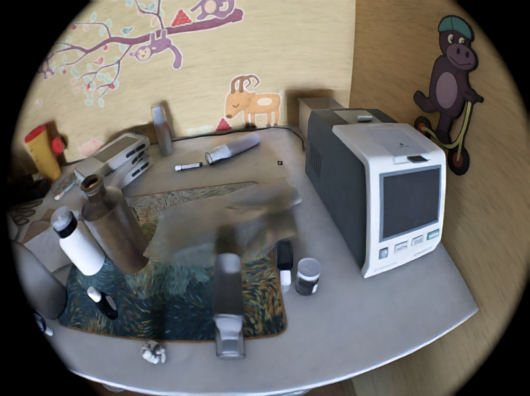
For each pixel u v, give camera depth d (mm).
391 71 422
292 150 575
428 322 242
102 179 241
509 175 192
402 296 280
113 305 251
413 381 373
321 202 433
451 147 300
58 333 203
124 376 188
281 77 589
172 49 483
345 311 274
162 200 439
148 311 266
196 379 204
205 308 278
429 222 293
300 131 657
